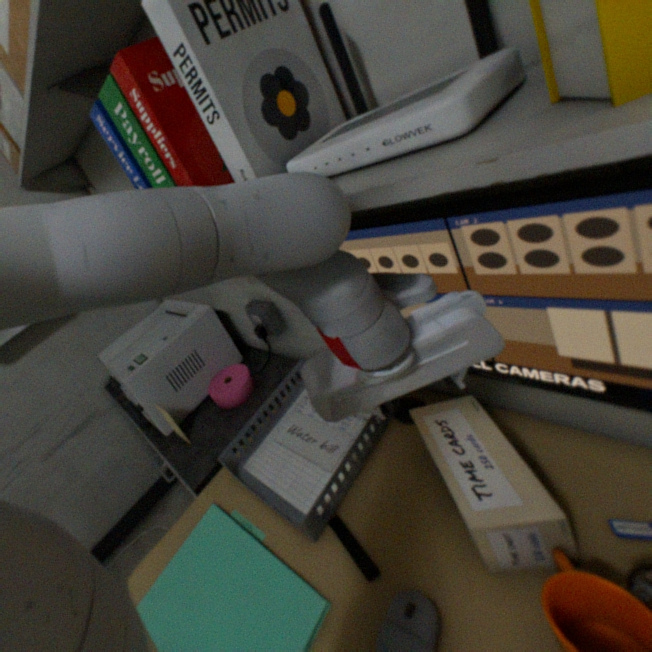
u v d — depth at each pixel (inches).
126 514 68.99
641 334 13.96
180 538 29.23
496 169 8.32
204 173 20.80
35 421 60.93
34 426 60.86
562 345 16.43
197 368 44.98
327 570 21.86
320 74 18.36
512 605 16.73
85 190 64.72
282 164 17.05
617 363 15.20
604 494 18.27
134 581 28.12
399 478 24.20
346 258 11.60
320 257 9.54
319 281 11.57
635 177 11.69
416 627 16.81
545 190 13.73
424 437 21.76
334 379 14.44
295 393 36.10
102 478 66.79
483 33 12.34
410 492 23.11
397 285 13.63
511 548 16.92
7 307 6.64
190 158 20.32
